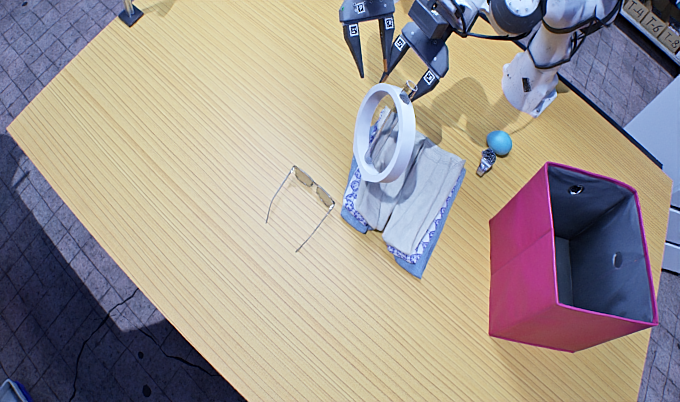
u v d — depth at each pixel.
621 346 0.992
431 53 0.816
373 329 0.942
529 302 0.811
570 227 1.024
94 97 1.081
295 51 1.221
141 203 0.986
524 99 1.220
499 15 0.683
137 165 1.022
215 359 0.874
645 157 1.258
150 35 1.183
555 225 1.029
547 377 0.941
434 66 0.813
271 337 0.908
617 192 0.870
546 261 0.778
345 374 0.897
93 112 1.063
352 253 1.006
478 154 1.163
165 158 1.039
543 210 0.817
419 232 0.996
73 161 1.003
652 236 1.140
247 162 1.063
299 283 0.962
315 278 0.971
